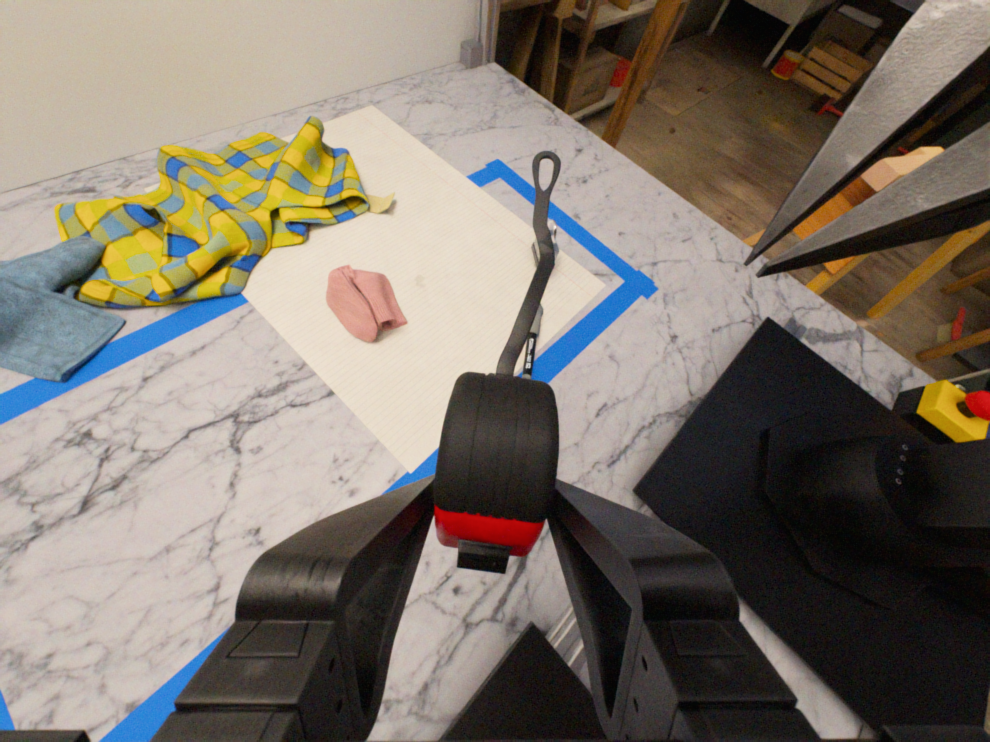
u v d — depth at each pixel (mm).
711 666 53
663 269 554
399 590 94
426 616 310
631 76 1428
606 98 1985
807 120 2516
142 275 410
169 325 393
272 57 525
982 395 425
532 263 517
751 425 407
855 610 332
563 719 265
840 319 564
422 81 690
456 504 105
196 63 474
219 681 51
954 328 1636
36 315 350
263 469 343
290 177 468
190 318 401
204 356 384
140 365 370
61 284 372
